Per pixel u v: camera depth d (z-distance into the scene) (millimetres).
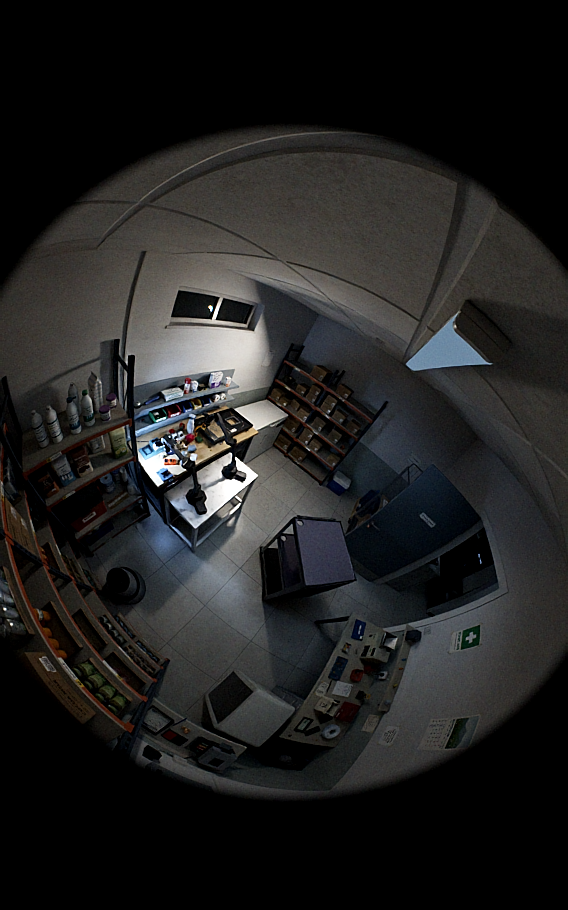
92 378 818
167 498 1638
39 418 481
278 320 2318
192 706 712
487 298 110
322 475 4023
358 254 244
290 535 2092
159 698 599
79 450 863
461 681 372
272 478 3516
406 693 631
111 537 1546
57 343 476
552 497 308
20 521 321
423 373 1674
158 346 1294
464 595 2117
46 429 633
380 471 3660
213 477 2058
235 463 2150
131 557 1617
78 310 472
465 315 172
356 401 3261
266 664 1423
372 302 568
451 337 239
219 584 1940
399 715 438
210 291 1348
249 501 2969
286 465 3922
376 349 2770
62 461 745
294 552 1962
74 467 959
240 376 2644
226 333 1837
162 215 139
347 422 3443
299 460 3988
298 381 3731
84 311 519
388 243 152
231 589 1960
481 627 645
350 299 718
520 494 1061
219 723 421
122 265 494
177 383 1782
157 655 974
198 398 2178
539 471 373
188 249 549
